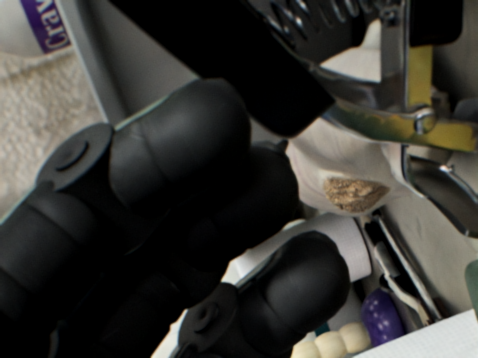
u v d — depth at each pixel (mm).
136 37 280
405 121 198
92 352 124
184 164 110
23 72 625
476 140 210
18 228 109
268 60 170
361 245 498
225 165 113
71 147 115
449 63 260
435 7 180
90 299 126
